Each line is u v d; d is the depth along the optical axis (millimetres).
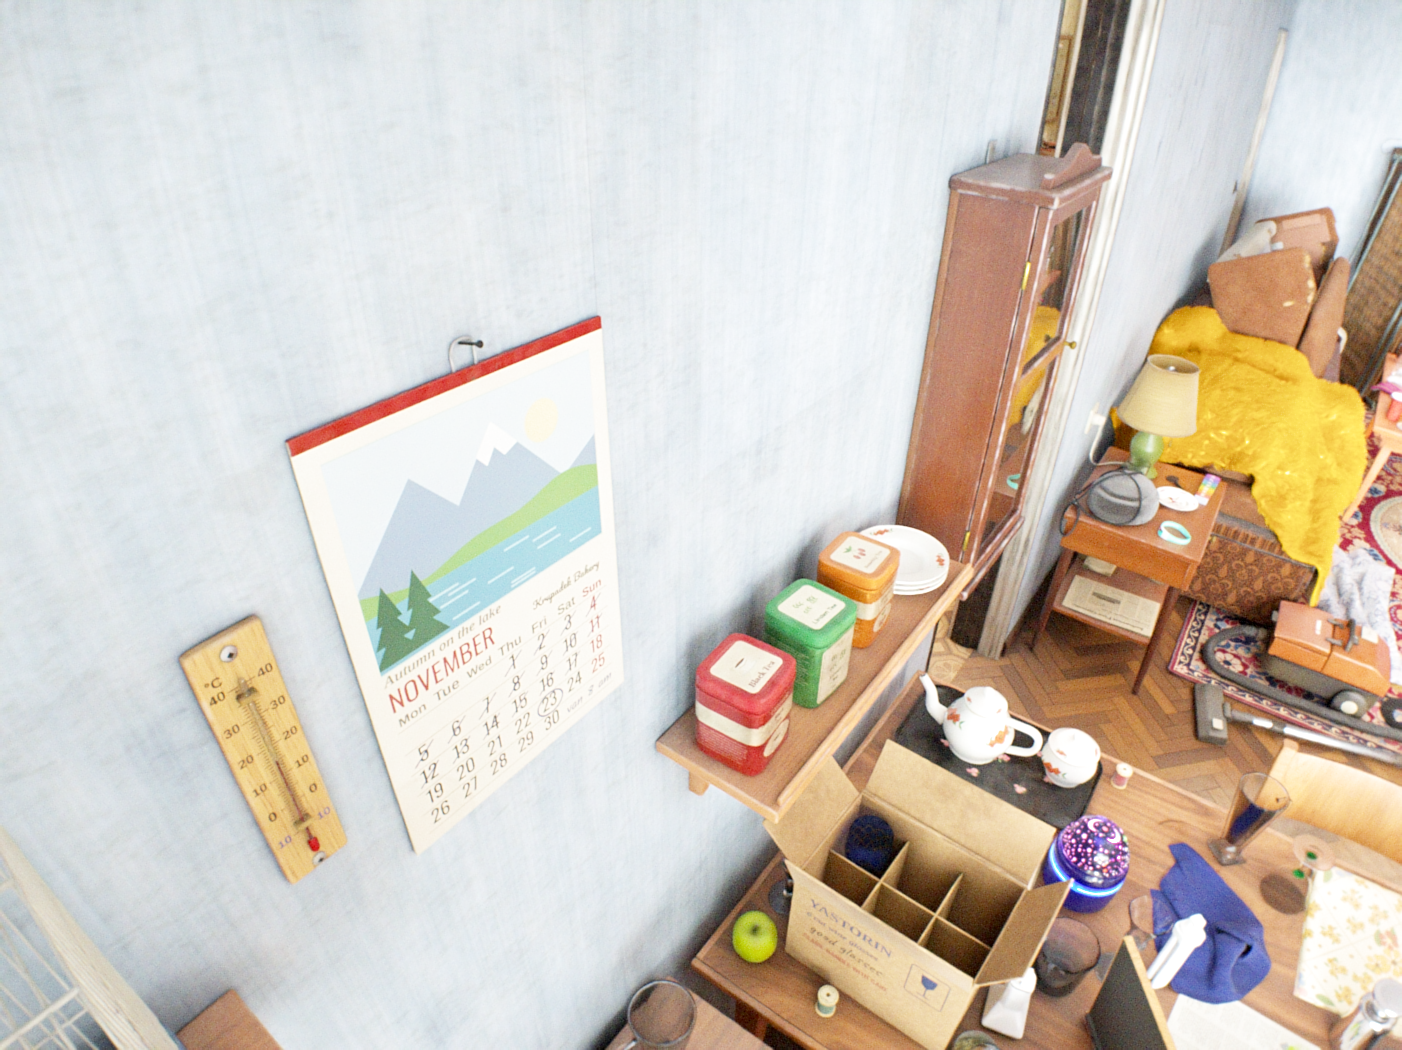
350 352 451
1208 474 2751
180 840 462
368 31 390
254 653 455
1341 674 2567
